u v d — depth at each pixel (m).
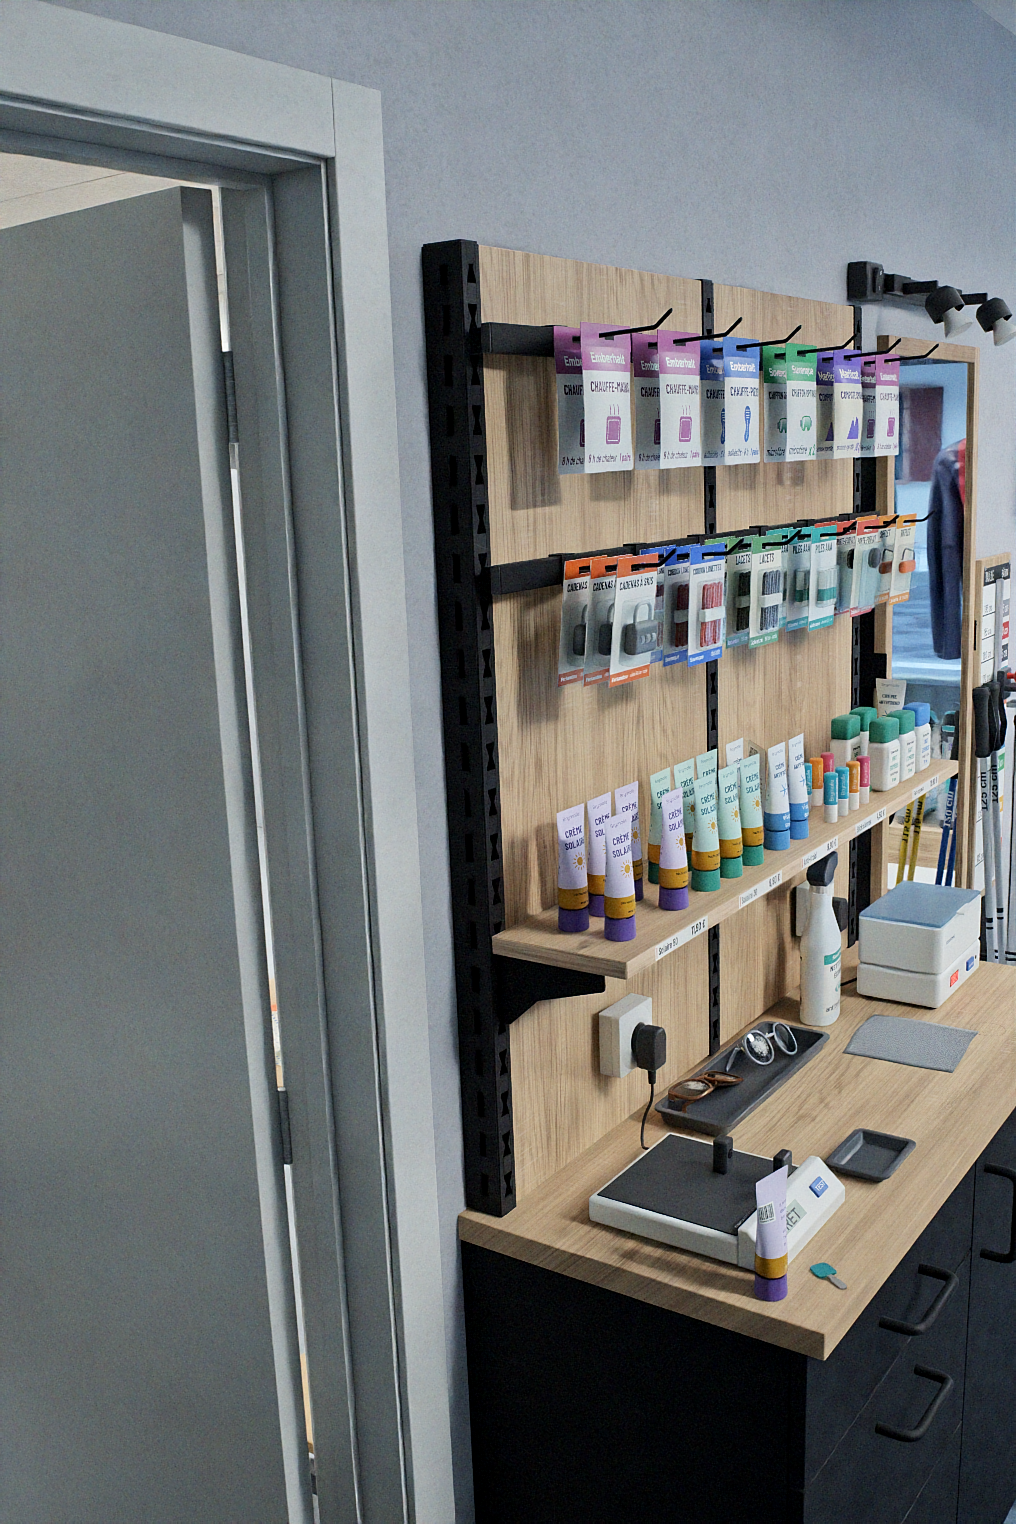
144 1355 1.806
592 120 1.681
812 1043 2.067
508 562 1.537
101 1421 1.912
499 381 1.495
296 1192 1.616
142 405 1.458
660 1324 1.519
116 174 4.050
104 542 1.540
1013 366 3.137
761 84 2.030
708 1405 1.503
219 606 1.457
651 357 1.629
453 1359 1.673
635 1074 1.876
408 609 1.482
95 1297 1.855
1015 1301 2.131
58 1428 1.994
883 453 2.156
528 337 1.472
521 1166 1.667
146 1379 1.815
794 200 2.150
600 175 1.706
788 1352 1.432
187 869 1.554
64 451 1.555
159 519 1.474
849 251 2.337
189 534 1.449
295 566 1.430
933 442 2.555
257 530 1.453
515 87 1.551
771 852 1.846
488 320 1.470
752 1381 1.464
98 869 1.662
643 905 1.653
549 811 1.648
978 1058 2.010
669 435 1.606
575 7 1.631
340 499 1.384
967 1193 1.848
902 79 2.470
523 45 1.556
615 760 1.760
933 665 2.657
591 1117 1.791
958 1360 1.897
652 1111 1.893
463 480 1.472
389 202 1.400
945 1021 2.143
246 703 1.499
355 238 1.348
